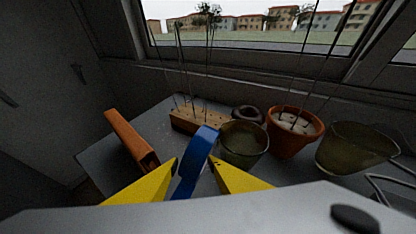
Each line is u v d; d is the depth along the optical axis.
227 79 0.421
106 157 0.282
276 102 0.369
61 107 0.815
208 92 0.494
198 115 0.336
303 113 0.254
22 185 0.564
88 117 0.977
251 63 0.409
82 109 0.926
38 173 0.767
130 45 0.675
